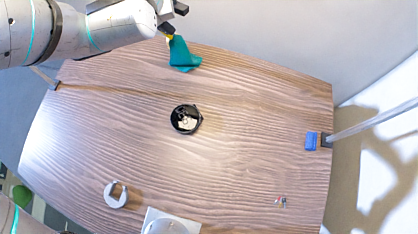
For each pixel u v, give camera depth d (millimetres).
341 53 655
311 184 549
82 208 474
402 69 510
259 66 721
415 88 428
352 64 685
